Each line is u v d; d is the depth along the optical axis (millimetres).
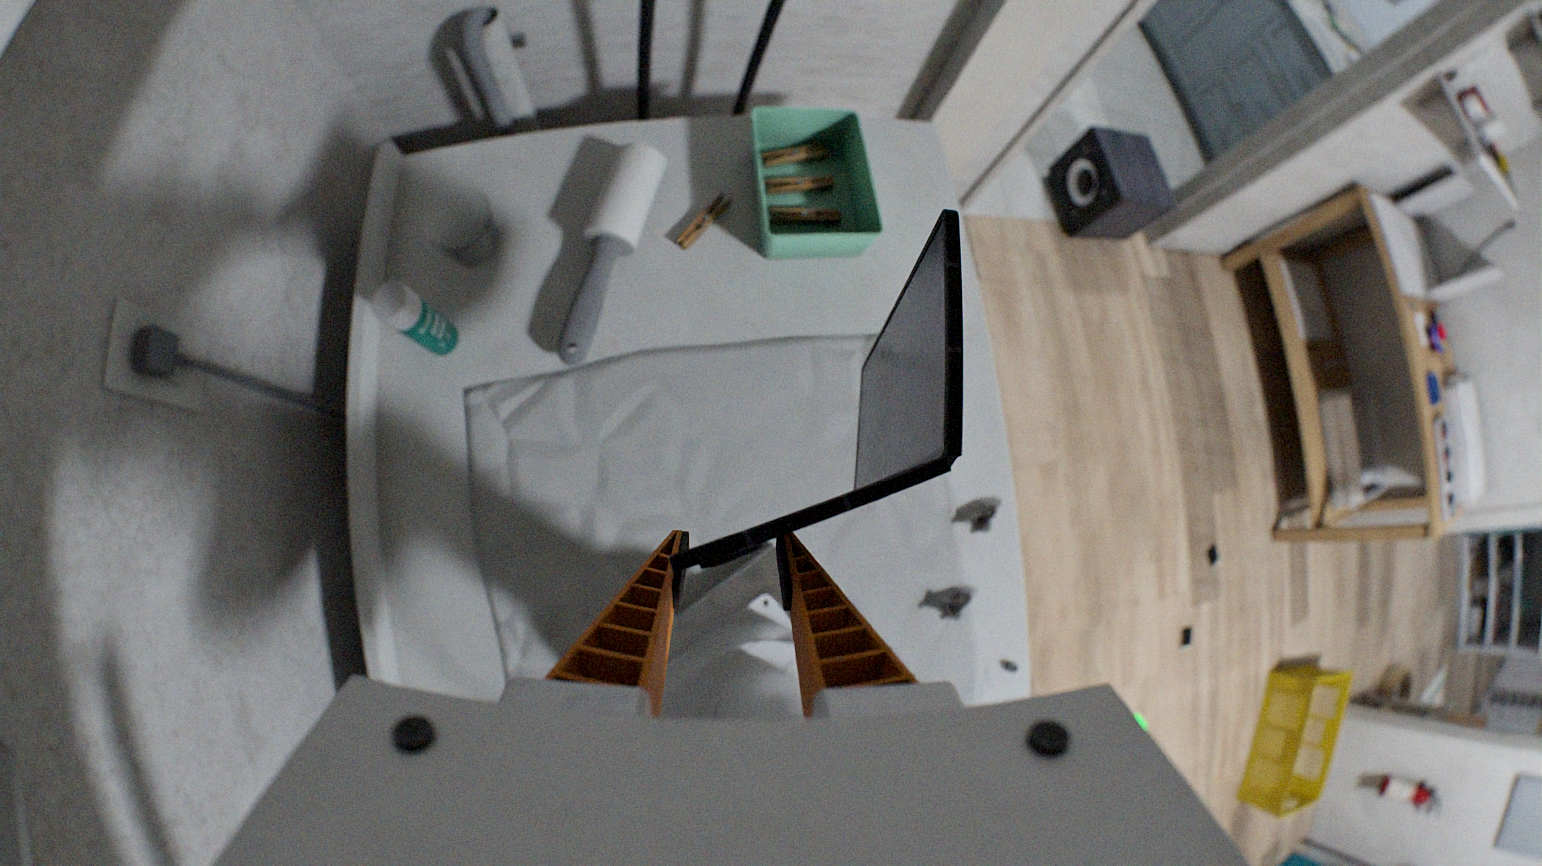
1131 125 1856
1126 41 1981
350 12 422
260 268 405
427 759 54
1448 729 921
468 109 662
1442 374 1026
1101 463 1568
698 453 496
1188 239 1686
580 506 474
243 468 376
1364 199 1071
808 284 536
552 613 455
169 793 188
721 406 504
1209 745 1478
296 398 448
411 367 471
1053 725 63
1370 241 1390
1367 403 1452
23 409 132
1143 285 1710
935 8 587
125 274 225
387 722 58
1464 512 1034
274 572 401
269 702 345
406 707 62
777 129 530
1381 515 1470
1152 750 57
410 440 461
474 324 486
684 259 523
